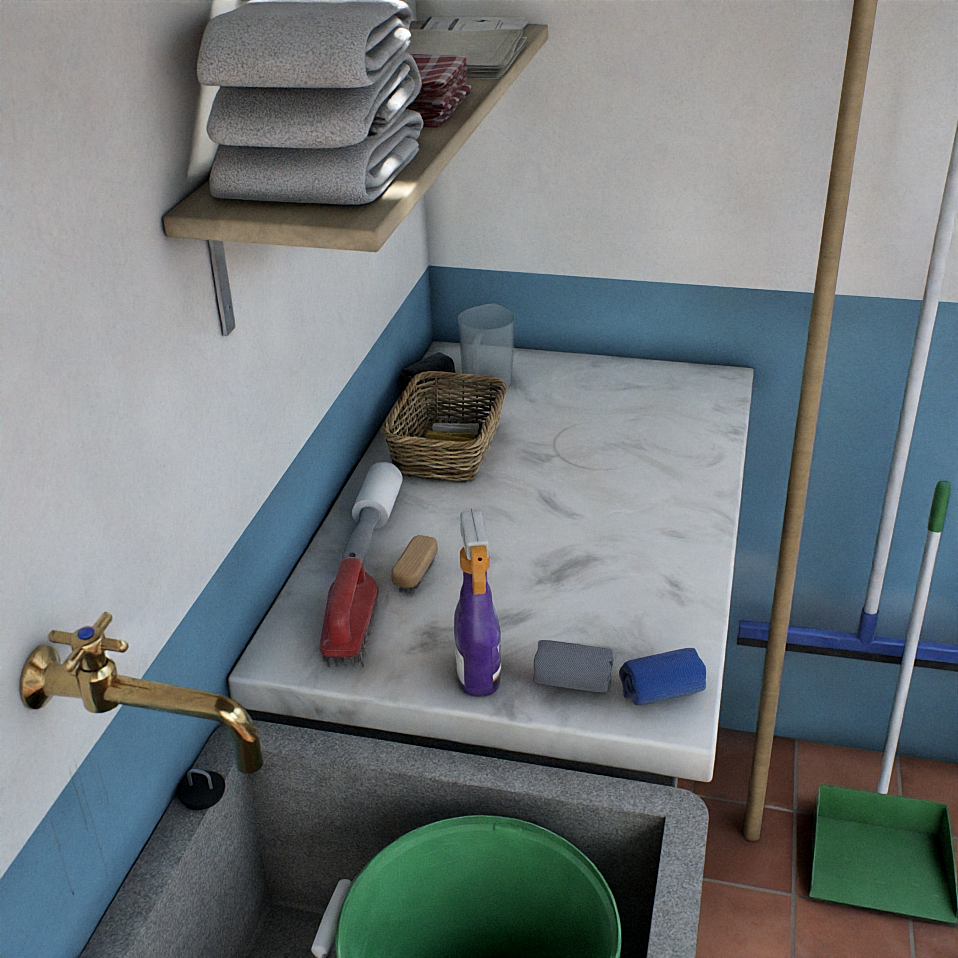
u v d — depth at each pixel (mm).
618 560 1609
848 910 2153
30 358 979
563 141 1946
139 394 1160
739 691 2475
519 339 2158
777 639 2084
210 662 1390
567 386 2025
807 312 2004
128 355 1132
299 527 1627
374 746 1386
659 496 1737
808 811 2344
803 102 1828
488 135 1970
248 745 1013
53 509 1036
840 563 2252
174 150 1177
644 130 1906
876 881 2187
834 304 1986
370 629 1500
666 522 1682
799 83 1815
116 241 1089
